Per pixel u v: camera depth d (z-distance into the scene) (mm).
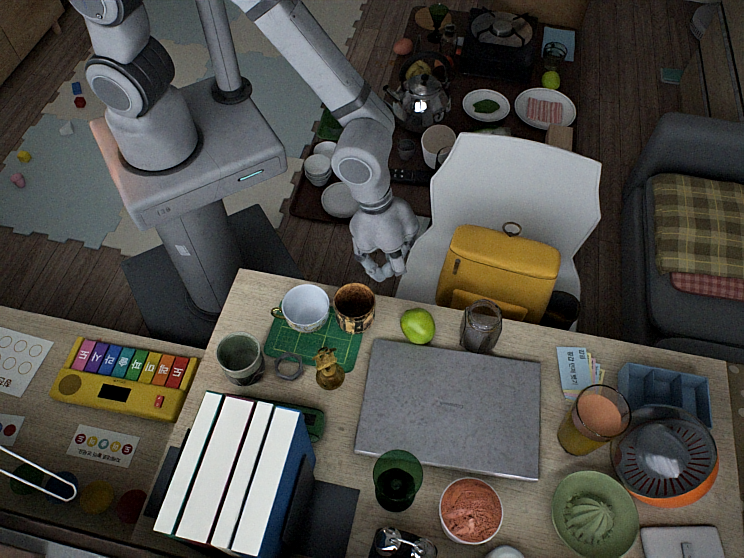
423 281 1514
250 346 1064
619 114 2539
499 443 999
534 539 935
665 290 1634
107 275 2054
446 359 1083
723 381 1087
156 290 1675
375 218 939
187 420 1034
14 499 1209
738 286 1573
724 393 1074
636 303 1764
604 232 2187
